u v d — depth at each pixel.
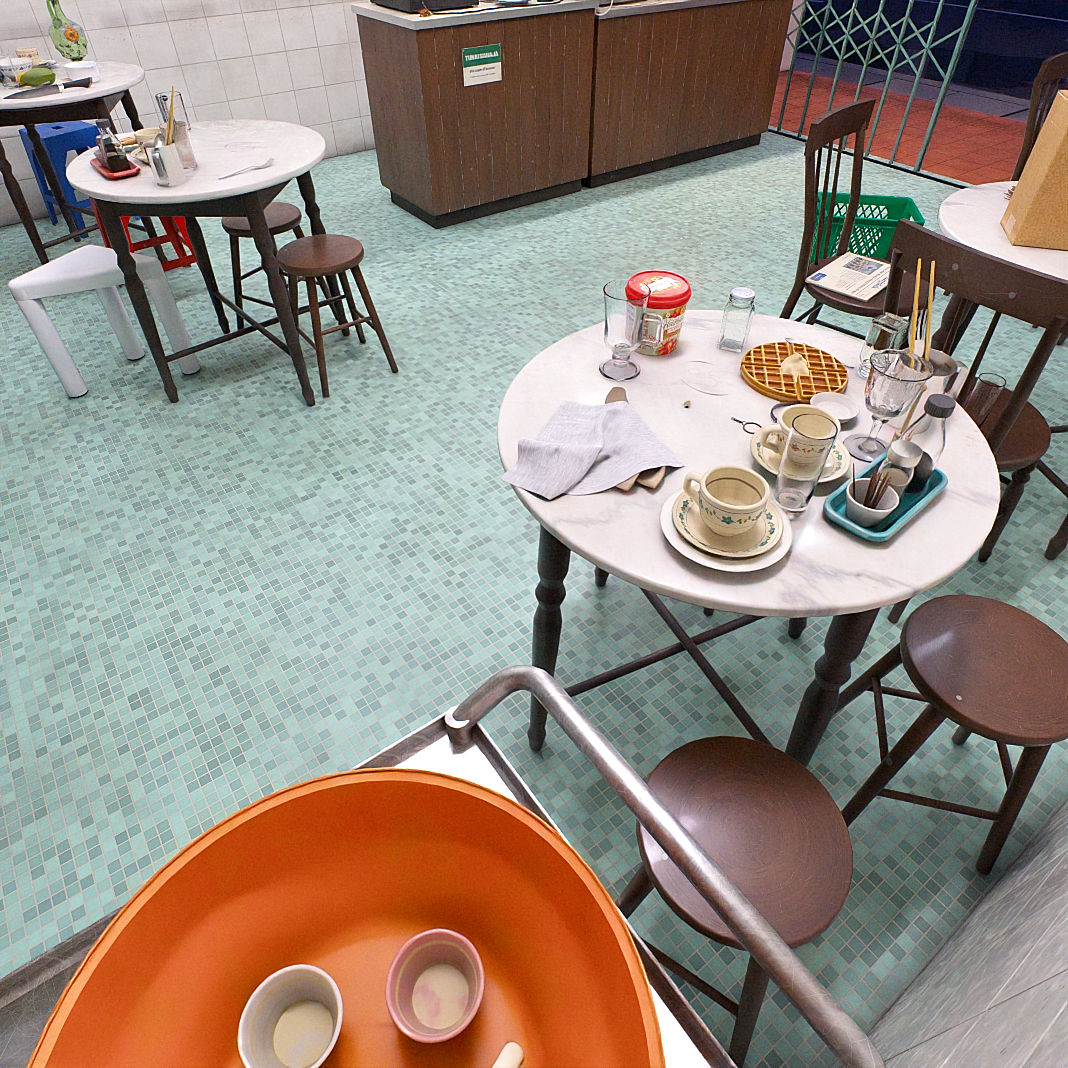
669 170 4.258
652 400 1.142
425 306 2.990
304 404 2.463
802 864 0.905
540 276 3.195
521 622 1.760
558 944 0.465
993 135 4.789
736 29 3.955
